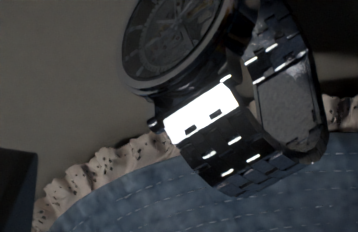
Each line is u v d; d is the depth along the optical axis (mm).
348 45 225
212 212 238
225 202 237
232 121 160
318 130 186
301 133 190
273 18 208
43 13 217
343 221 227
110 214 256
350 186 229
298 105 195
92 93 240
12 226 85
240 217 235
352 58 229
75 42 225
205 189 239
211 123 162
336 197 229
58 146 259
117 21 219
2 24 220
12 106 245
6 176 89
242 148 163
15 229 88
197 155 167
